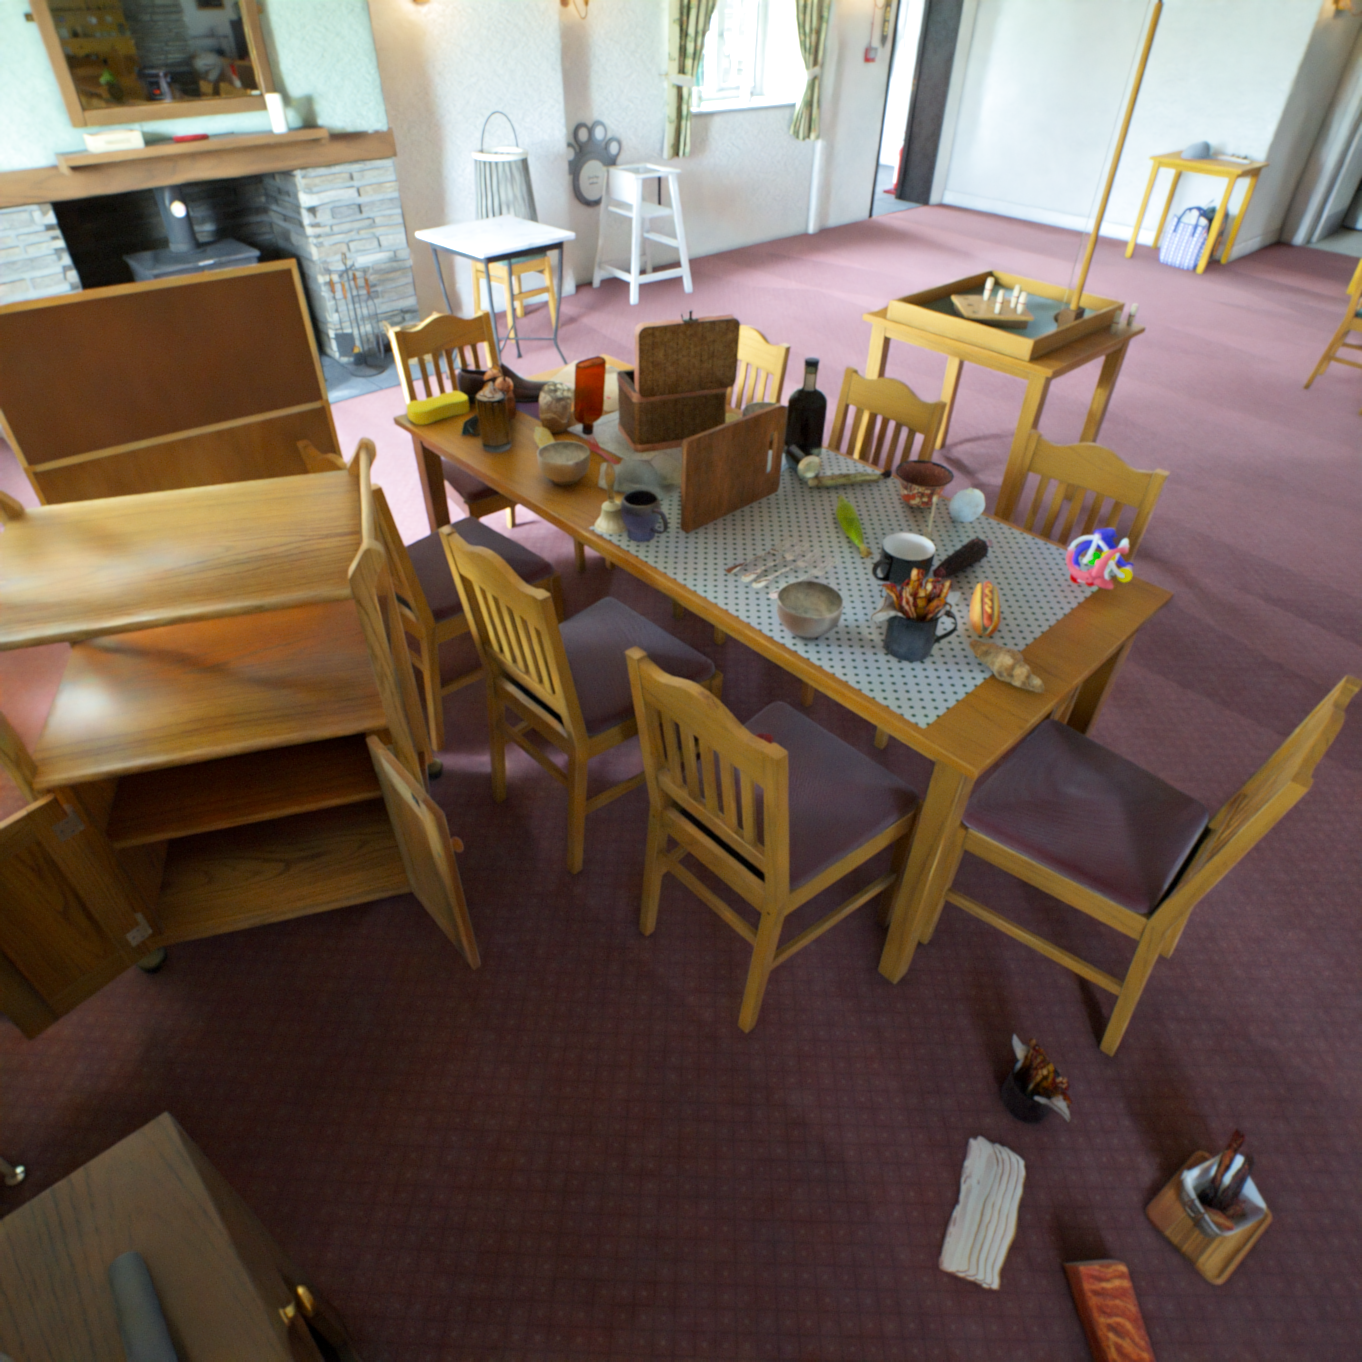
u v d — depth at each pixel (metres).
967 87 7.971
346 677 1.777
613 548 1.962
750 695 2.713
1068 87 7.369
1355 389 4.881
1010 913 2.101
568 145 5.553
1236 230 6.855
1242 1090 1.768
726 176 6.590
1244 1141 1.532
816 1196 1.607
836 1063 1.807
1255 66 6.397
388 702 1.670
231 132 3.887
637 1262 1.519
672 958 1.994
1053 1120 1.719
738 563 1.908
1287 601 3.176
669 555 1.941
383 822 2.139
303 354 2.134
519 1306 1.464
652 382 2.184
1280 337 5.569
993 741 1.493
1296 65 6.222
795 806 1.739
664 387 2.204
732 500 2.073
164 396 2.002
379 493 1.966
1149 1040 1.852
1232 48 6.447
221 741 1.626
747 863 1.765
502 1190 1.607
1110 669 1.962
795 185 7.135
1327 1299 1.479
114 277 4.378
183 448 2.084
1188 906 1.516
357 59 4.165
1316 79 6.562
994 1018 1.889
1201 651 2.930
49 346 1.821
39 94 3.431
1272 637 2.999
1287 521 3.651
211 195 4.493
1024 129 7.777
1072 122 7.470
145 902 1.815
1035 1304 1.475
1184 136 6.920
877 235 7.462
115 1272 0.790
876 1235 1.557
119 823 1.760
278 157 4.131
